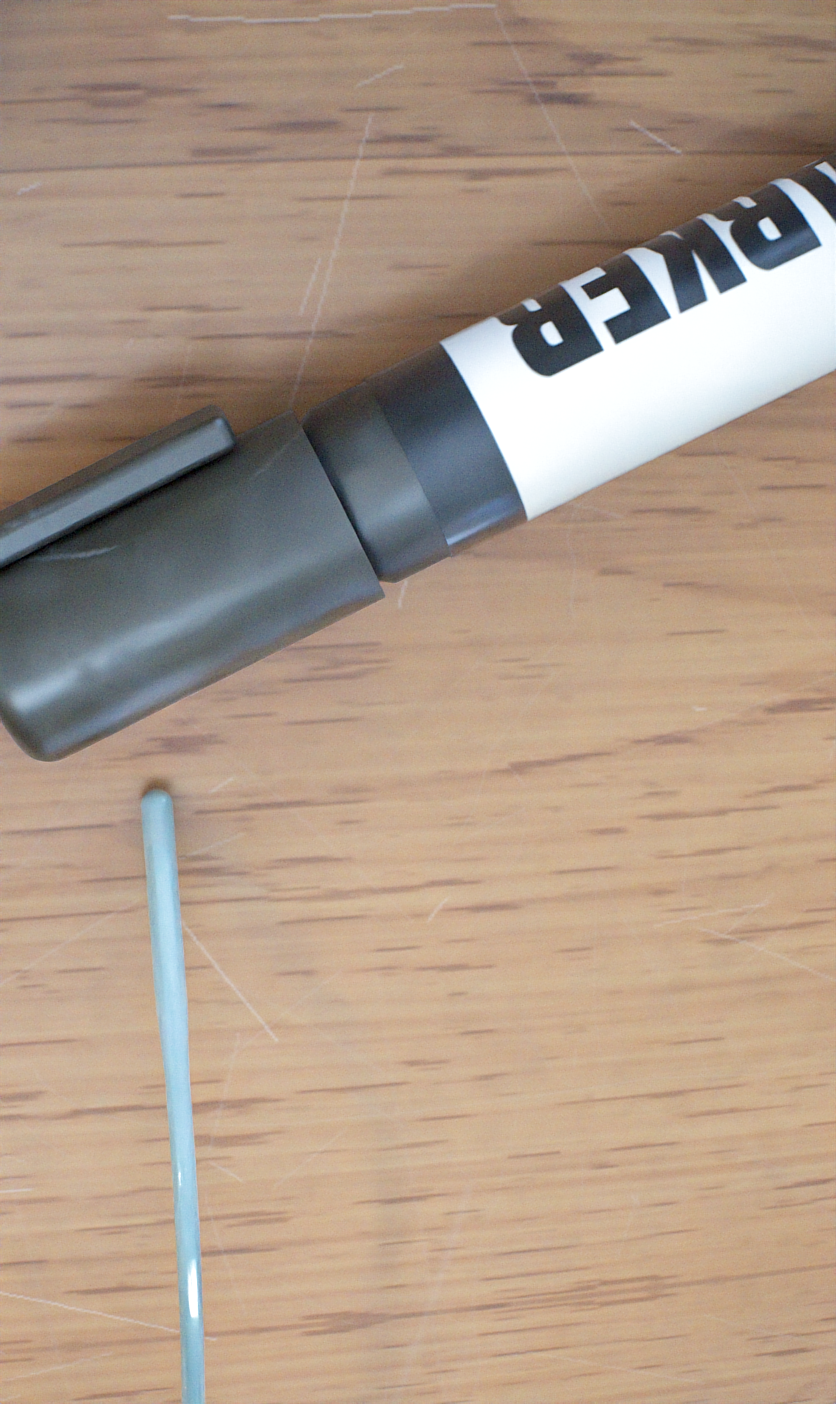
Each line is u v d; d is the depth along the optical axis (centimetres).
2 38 23.1
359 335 25.0
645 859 28.1
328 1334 30.2
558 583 26.5
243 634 24.0
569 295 23.9
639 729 27.4
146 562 23.7
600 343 23.6
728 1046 29.4
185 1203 26.1
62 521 23.9
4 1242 28.8
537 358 23.6
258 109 23.8
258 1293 29.7
